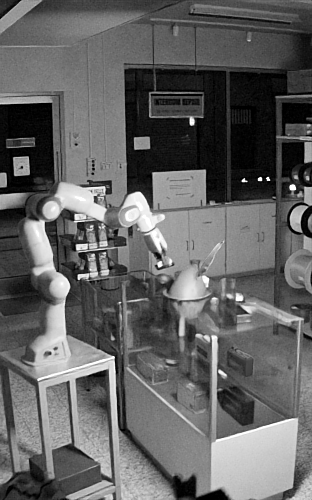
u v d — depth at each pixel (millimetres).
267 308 2835
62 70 6354
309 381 4249
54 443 3469
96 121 6628
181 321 3200
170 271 6704
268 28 6866
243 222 6997
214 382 2515
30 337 5262
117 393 3909
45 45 3492
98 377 4417
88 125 6597
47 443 2513
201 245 6812
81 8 2379
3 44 3329
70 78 6409
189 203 6754
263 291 6553
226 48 7141
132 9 2446
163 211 6547
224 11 5588
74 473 2711
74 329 5463
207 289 3126
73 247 4251
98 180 6766
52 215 2470
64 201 2552
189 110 7017
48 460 2529
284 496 2893
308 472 3097
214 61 7105
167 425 2978
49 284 2518
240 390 2811
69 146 6550
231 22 6560
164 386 3161
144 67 6847
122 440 3507
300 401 3943
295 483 3002
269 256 7245
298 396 2738
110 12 2502
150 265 6606
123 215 2709
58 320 2623
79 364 2596
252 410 2710
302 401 3942
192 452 2753
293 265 5069
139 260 6829
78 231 4441
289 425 2750
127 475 3133
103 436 3555
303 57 7641
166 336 3639
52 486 1400
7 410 2764
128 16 2618
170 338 3699
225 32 7096
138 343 3566
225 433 2651
